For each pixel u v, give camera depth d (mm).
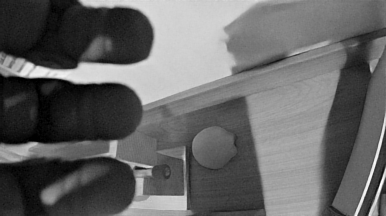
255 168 361
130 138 320
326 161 295
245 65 357
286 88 379
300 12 240
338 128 300
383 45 253
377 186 132
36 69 331
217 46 311
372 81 250
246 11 246
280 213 307
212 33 285
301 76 352
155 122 543
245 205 346
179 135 485
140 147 334
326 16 240
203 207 388
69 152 764
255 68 355
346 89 310
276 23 262
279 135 358
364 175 153
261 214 289
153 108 467
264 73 345
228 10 246
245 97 424
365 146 190
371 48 263
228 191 374
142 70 364
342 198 210
